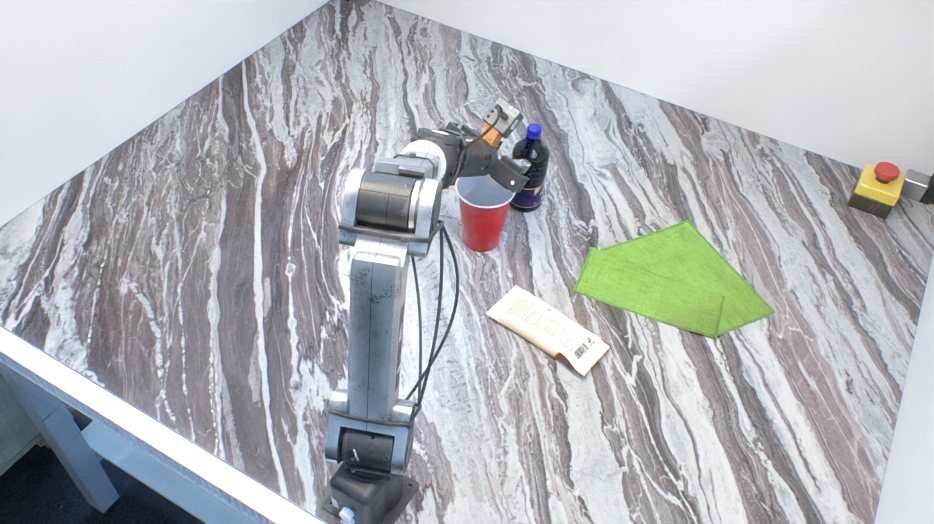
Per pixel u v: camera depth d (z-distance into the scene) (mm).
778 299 1246
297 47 1674
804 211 1393
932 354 1072
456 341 1159
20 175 1266
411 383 1105
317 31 1721
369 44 1695
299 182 1381
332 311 1186
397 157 873
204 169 1392
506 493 998
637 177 1434
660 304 1221
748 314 1220
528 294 1201
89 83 1313
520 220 1342
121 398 1067
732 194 1415
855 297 1257
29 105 1230
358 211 785
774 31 1401
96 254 1242
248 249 1265
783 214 1385
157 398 1068
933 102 1341
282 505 976
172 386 1082
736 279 1270
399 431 865
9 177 1250
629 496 1003
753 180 1445
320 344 1143
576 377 1125
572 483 1012
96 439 1620
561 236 1320
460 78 1624
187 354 1120
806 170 1472
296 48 1671
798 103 1463
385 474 887
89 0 1249
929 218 1396
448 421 1065
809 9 1347
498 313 1179
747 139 1529
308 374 1107
